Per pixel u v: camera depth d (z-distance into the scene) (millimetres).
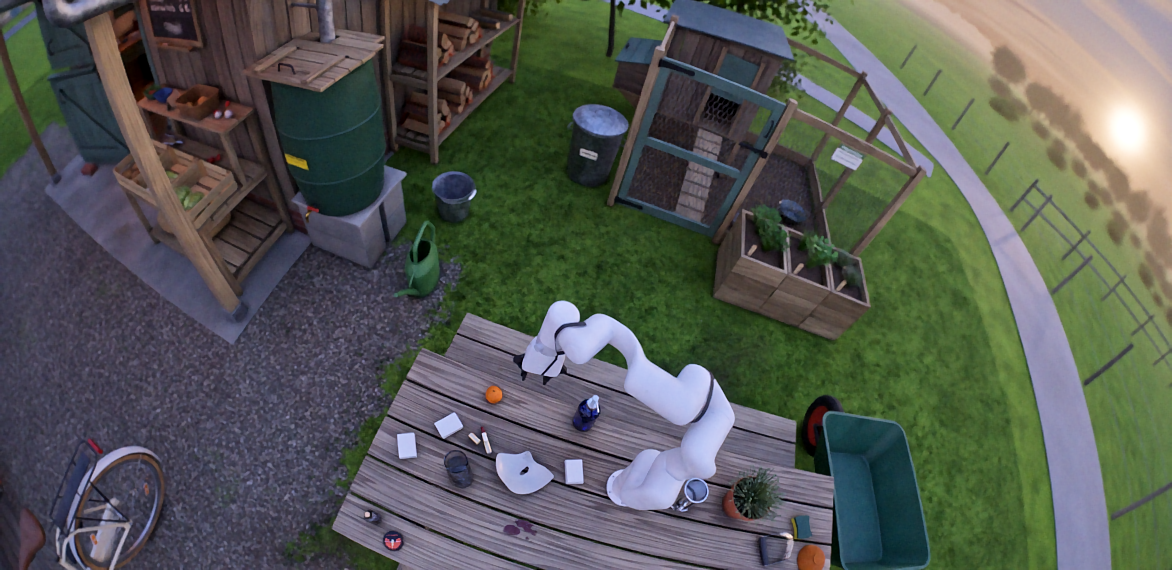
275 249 2391
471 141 3468
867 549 1673
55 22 388
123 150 2267
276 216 2389
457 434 1345
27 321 1305
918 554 1494
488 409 1425
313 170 1847
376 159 2089
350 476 1758
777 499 1262
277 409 1830
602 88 4504
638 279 2939
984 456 2602
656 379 901
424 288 2418
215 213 1761
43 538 410
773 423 1964
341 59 1605
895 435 1973
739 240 2792
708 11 3373
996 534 2155
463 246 2776
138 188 1591
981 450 2635
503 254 2811
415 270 2303
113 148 2232
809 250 2708
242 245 2191
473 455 1315
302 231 2518
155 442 1448
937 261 4133
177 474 1415
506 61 4496
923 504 2265
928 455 2522
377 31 2402
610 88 4559
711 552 1267
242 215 2320
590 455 1407
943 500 2302
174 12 1355
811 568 1236
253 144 2005
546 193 3263
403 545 1080
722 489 1419
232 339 1957
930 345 3242
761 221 2756
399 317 2354
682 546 1266
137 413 1481
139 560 1043
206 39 1490
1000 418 2897
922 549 1493
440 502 1194
